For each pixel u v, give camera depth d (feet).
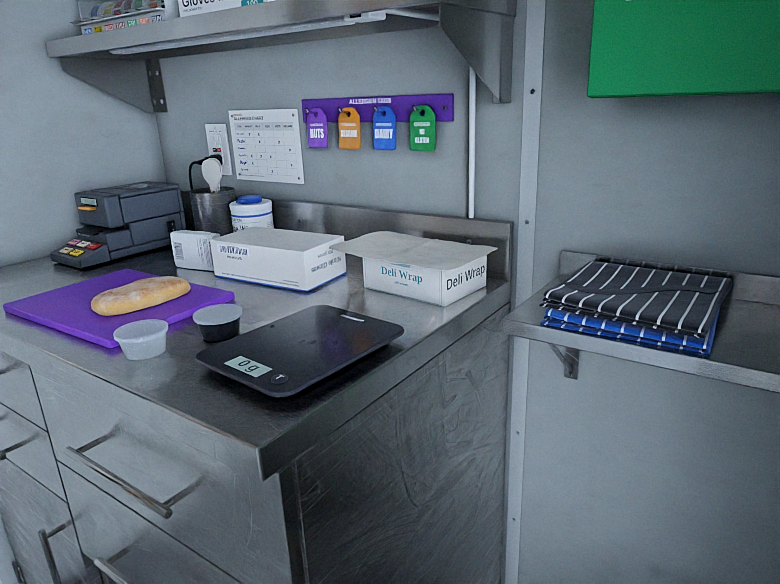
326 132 3.540
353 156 3.559
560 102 2.734
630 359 2.154
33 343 2.563
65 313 2.798
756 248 2.441
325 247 3.146
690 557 3.043
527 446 3.445
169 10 3.318
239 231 3.505
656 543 3.135
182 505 2.304
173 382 2.151
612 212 2.746
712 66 1.991
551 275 3.026
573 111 2.712
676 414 2.857
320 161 3.730
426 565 2.849
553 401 3.247
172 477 2.281
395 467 2.428
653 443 2.973
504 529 3.751
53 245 4.129
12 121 3.787
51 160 4.024
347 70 3.393
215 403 1.989
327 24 2.686
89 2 3.835
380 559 2.453
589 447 3.200
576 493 3.342
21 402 3.085
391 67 3.214
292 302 2.937
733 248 2.492
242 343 2.324
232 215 3.804
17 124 3.814
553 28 2.653
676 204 2.572
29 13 3.765
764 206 2.380
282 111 3.781
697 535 2.983
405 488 2.533
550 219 2.937
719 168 2.433
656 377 2.860
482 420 3.138
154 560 2.652
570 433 3.245
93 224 3.896
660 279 2.510
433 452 2.704
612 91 2.201
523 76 2.800
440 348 2.584
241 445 1.763
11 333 2.689
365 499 2.271
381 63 3.244
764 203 2.376
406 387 2.392
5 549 4.204
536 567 3.688
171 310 2.777
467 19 2.392
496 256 3.113
